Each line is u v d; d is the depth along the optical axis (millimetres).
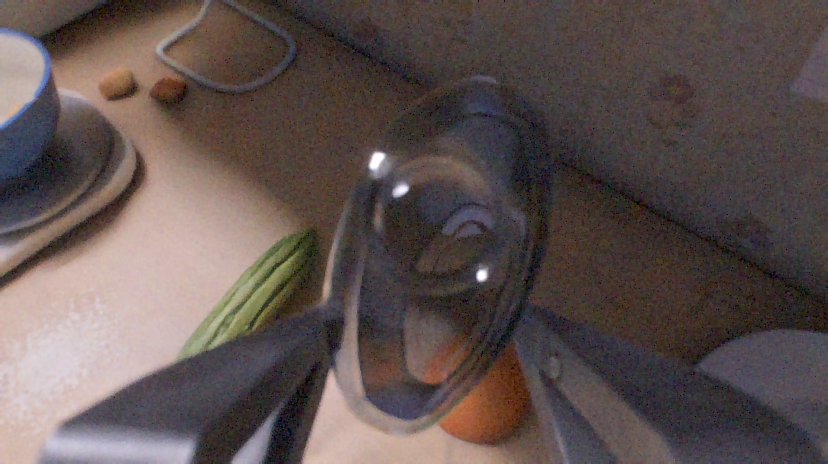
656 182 409
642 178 415
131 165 444
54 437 70
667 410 77
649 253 406
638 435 75
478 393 320
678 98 351
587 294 389
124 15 578
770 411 75
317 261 407
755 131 332
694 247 409
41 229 404
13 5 509
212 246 416
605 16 345
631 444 78
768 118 322
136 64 534
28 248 400
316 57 535
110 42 553
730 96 328
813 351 344
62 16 547
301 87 512
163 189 448
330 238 418
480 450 332
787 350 345
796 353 345
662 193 412
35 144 388
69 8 548
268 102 502
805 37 281
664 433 71
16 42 412
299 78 519
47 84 381
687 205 404
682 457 67
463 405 321
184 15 576
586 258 405
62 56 542
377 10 484
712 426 72
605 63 368
